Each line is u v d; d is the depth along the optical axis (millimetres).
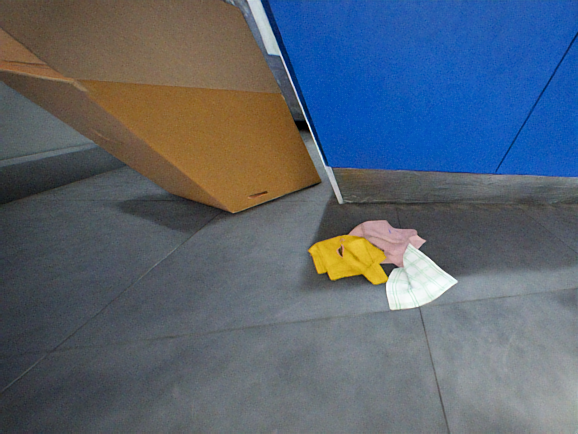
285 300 345
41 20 238
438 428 231
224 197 500
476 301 386
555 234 634
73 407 215
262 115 488
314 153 1090
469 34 324
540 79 400
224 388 241
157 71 325
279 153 572
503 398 262
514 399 262
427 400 252
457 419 240
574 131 525
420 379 270
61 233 418
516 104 438
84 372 239
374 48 323
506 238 584
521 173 643
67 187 562
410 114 425
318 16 284
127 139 364
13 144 501
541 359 308
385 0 279
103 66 283
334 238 482
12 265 345
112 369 244
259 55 433
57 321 281
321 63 330
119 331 279
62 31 251
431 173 592
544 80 402
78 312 294
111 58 286
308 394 244
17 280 324
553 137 533
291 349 283
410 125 447
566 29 335
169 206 538
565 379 288
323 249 429
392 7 286
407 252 449
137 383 236
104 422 208
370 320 331
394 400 248
